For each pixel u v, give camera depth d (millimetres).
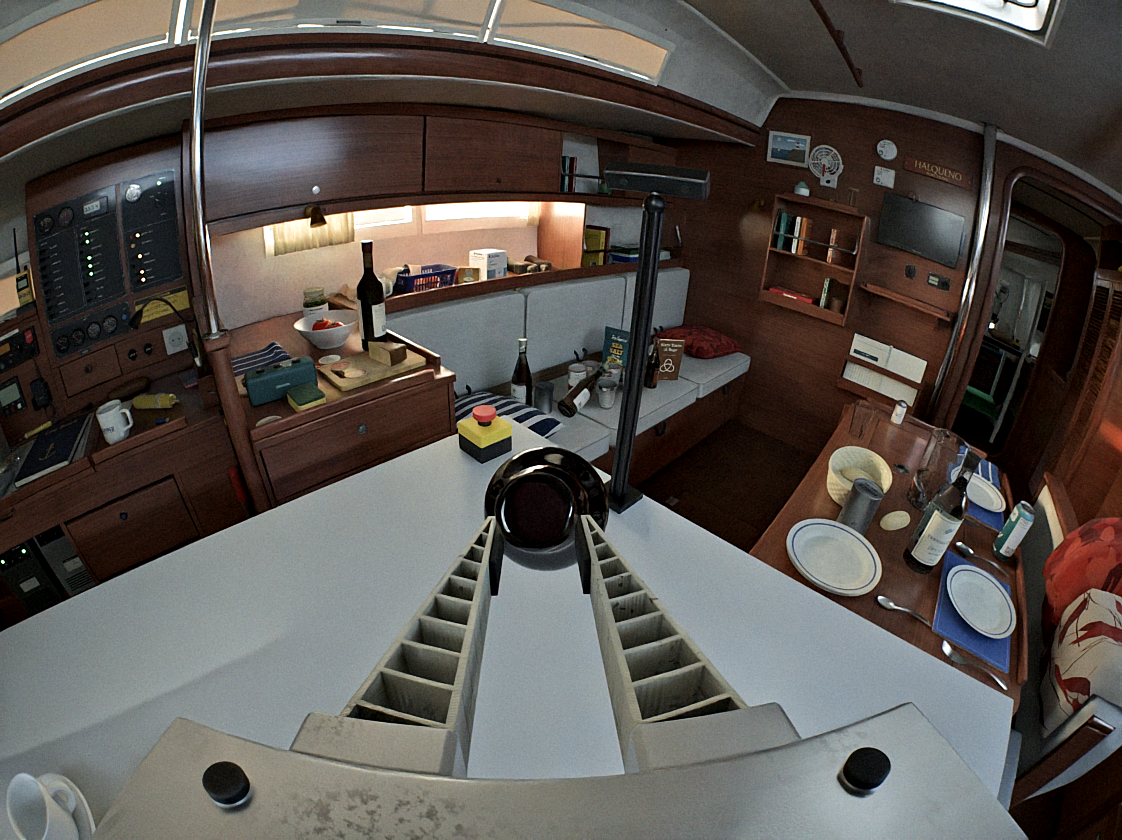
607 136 1989
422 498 684
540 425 1530
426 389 1033
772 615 511
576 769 347
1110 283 1043
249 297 1408
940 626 588
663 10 1103
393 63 820
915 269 1731
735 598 539
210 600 453
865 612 651
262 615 454
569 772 344
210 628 417
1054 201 1356
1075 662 359
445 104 1396
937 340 1763
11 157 266
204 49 407
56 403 809
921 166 1489
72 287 752
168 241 961
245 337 1299
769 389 2584
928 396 1883
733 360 2490
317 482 919
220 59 536
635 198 2330
